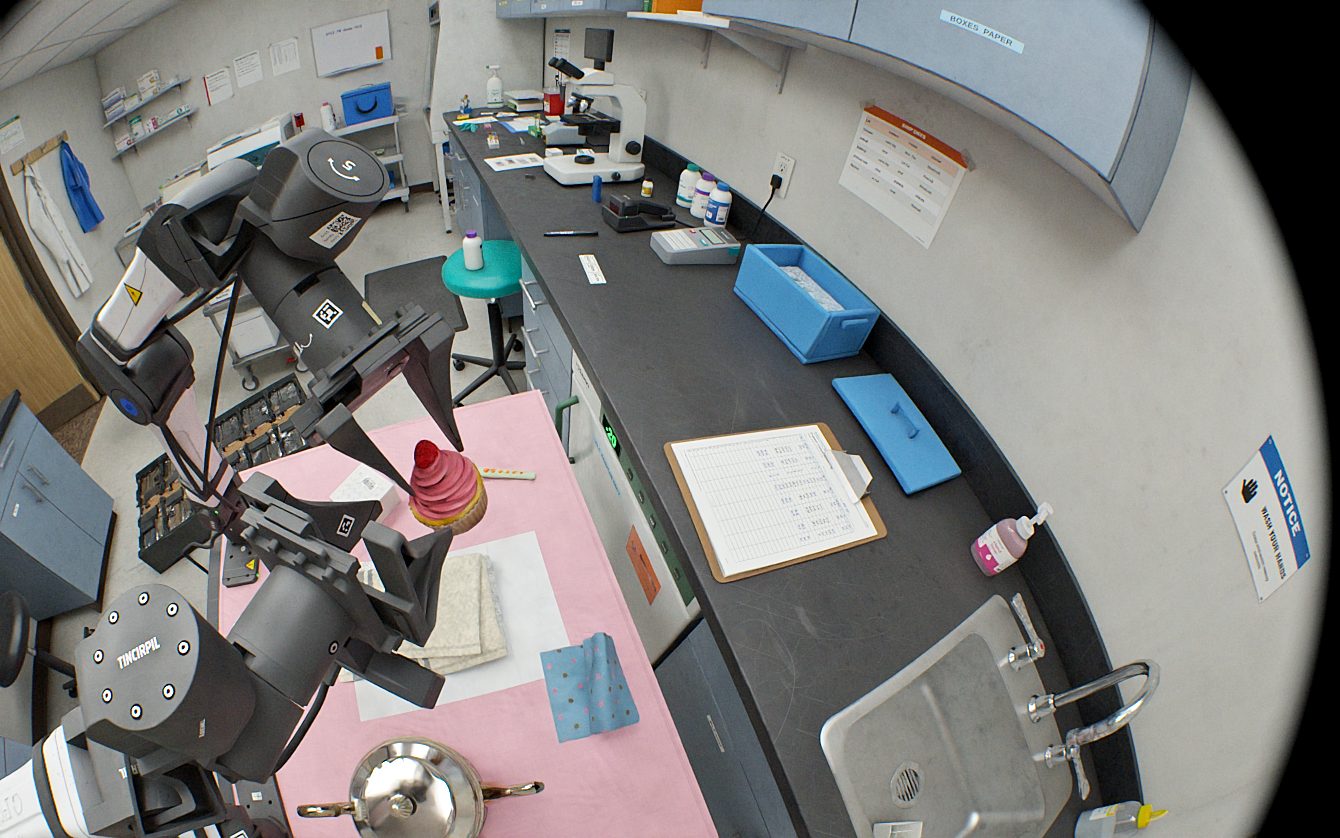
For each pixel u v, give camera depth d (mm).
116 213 1756
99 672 95
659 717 542
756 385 765
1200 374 173
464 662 553
